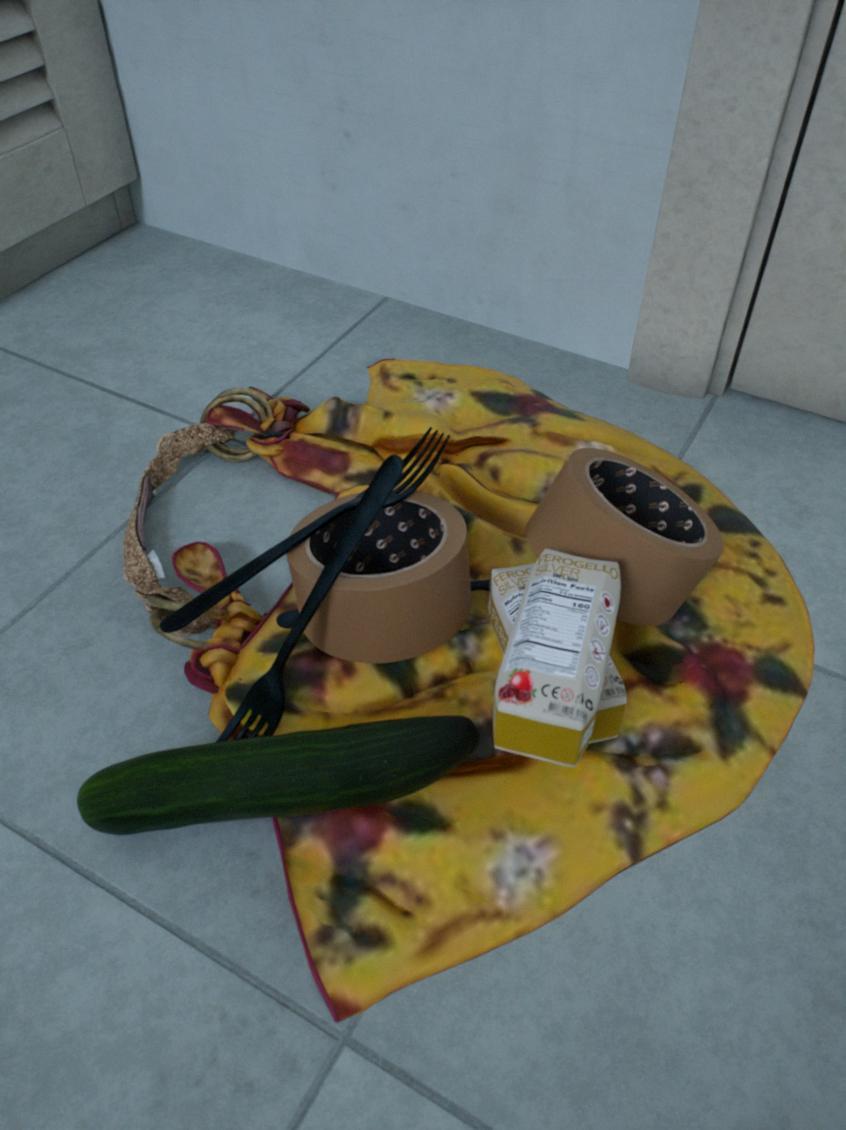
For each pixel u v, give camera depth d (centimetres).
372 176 74.8
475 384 68.9
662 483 53.7
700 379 70.2
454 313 79.5
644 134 61.8
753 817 46.3
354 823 43.8
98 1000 40.1
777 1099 37.5
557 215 68.7
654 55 58.3
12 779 47.8
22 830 45.7
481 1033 39.2
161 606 50.5
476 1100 37.4
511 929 42.0
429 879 42.5
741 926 42.4
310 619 46.0
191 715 50.6
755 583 55.8
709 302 65.6
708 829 45.8
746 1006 40.0
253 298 81.9
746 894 43.5
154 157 85.7
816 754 48.9
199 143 81.8
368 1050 38.7
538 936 42.1
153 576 55.8
